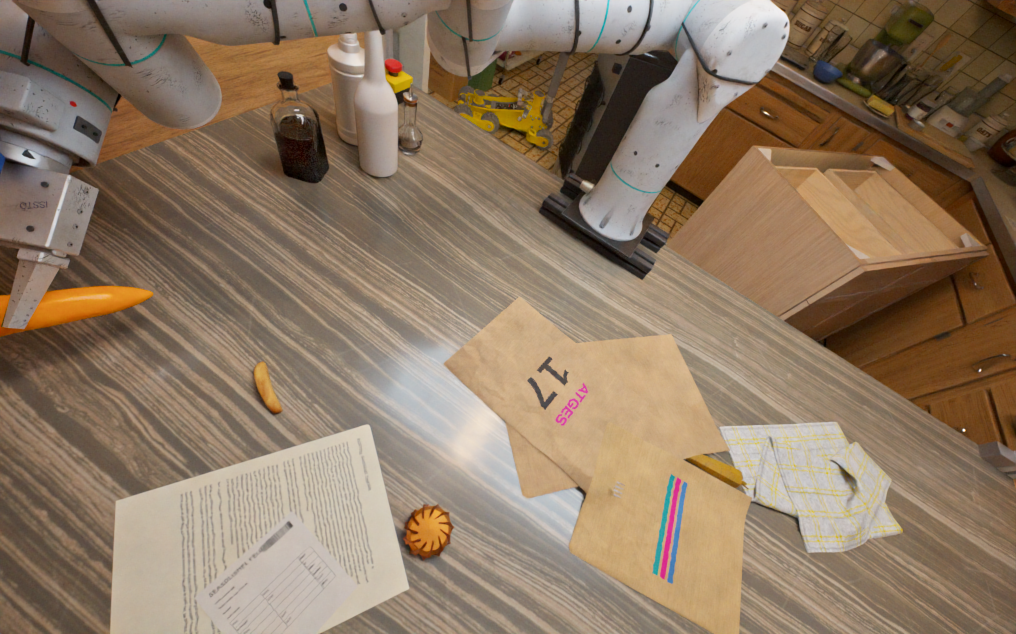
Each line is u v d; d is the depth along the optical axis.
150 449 0.456
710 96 0.575
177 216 0.629
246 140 0.758
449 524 0.479
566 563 0.512
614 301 0.795
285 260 0.639
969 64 2.028
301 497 0.471
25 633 0.358
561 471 0.565
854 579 0.611
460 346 0.642
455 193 0.840
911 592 0.626
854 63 1.999
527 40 0.520
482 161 0.927
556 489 0.553
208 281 0.585
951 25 1.975
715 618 0.524
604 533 0.544
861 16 2.109
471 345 0.647
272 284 0.610
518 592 0.480
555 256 0.819
